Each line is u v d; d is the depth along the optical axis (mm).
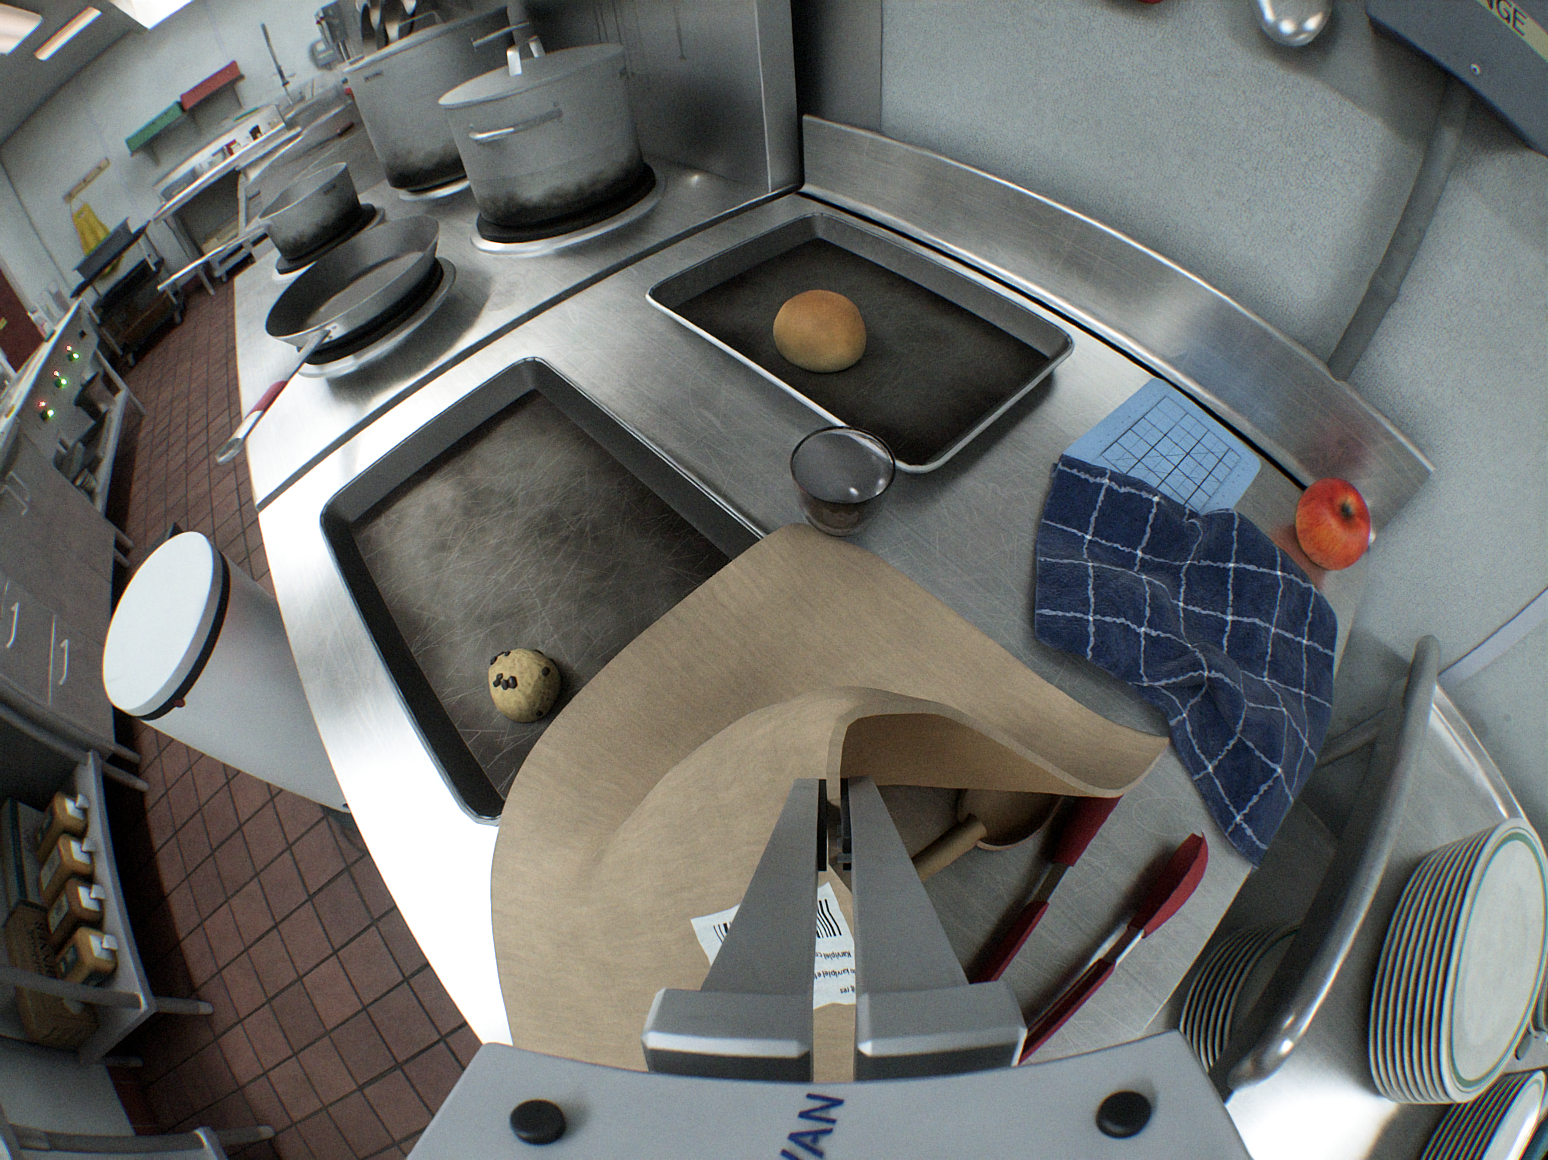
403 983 985
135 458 2176
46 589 1055
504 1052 55
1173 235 414
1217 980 436
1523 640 233
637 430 440
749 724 218
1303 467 399
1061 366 484
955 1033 57
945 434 446
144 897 1025
